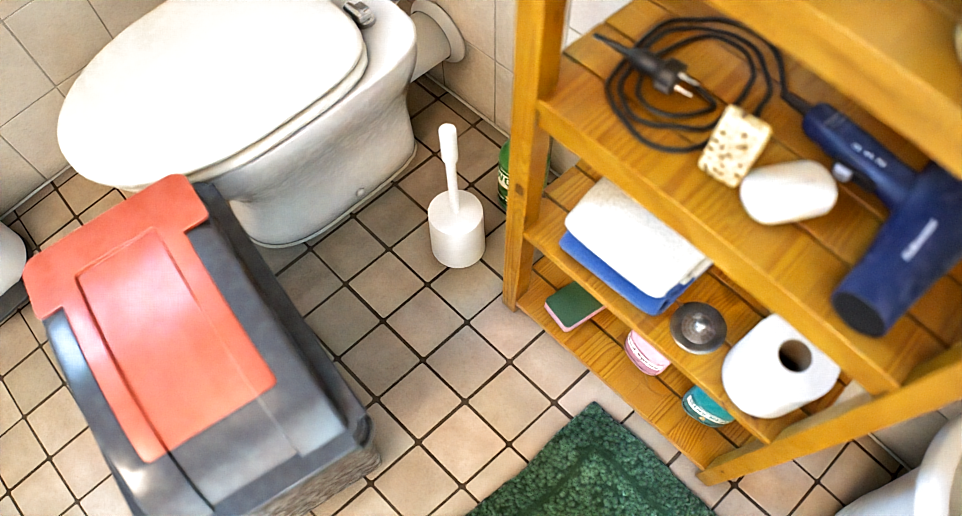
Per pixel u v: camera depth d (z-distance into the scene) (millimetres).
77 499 1098
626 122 626
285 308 765
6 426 1157
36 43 1144
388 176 1340
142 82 915
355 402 716
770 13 375
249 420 679
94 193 1373
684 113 628
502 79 1241
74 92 922
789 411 767
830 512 1041
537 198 859
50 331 695
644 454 1091
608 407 1141
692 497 1056
